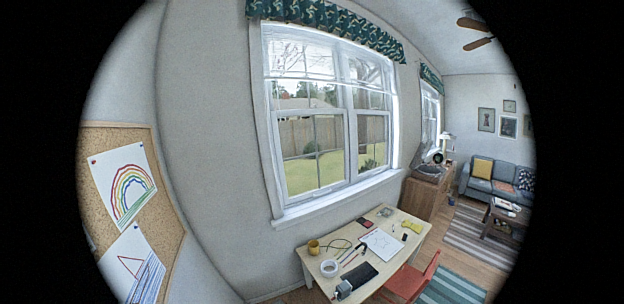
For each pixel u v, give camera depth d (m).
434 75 1.448
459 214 1.394
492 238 0.715
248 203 0.721
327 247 0.883
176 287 0.264
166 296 0.188
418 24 0.769
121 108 0.184
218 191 0.633
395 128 1.267
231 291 0.722
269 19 0.474
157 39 0.279
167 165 0.484
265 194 0.756
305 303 0.886
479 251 0.711
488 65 0.770
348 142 1.048
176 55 0.375
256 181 0.718
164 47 0.325
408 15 0.691
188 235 0.529
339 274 0.667
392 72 1.084
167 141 0.465
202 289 0.414
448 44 0.878
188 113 0.490
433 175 1.177
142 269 0.162
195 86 0.473
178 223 0.463
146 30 0.181
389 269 0.618
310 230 0.967
